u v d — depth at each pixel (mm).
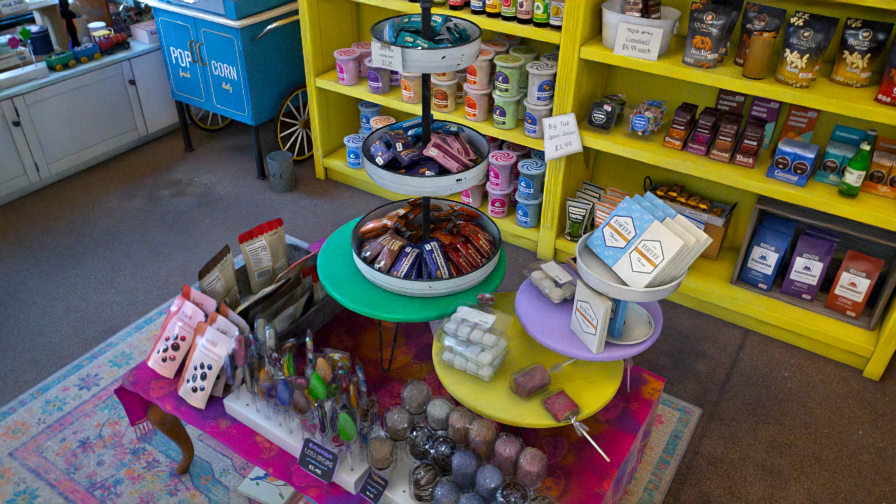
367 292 1700
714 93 2631
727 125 2434
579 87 2591
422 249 1722
